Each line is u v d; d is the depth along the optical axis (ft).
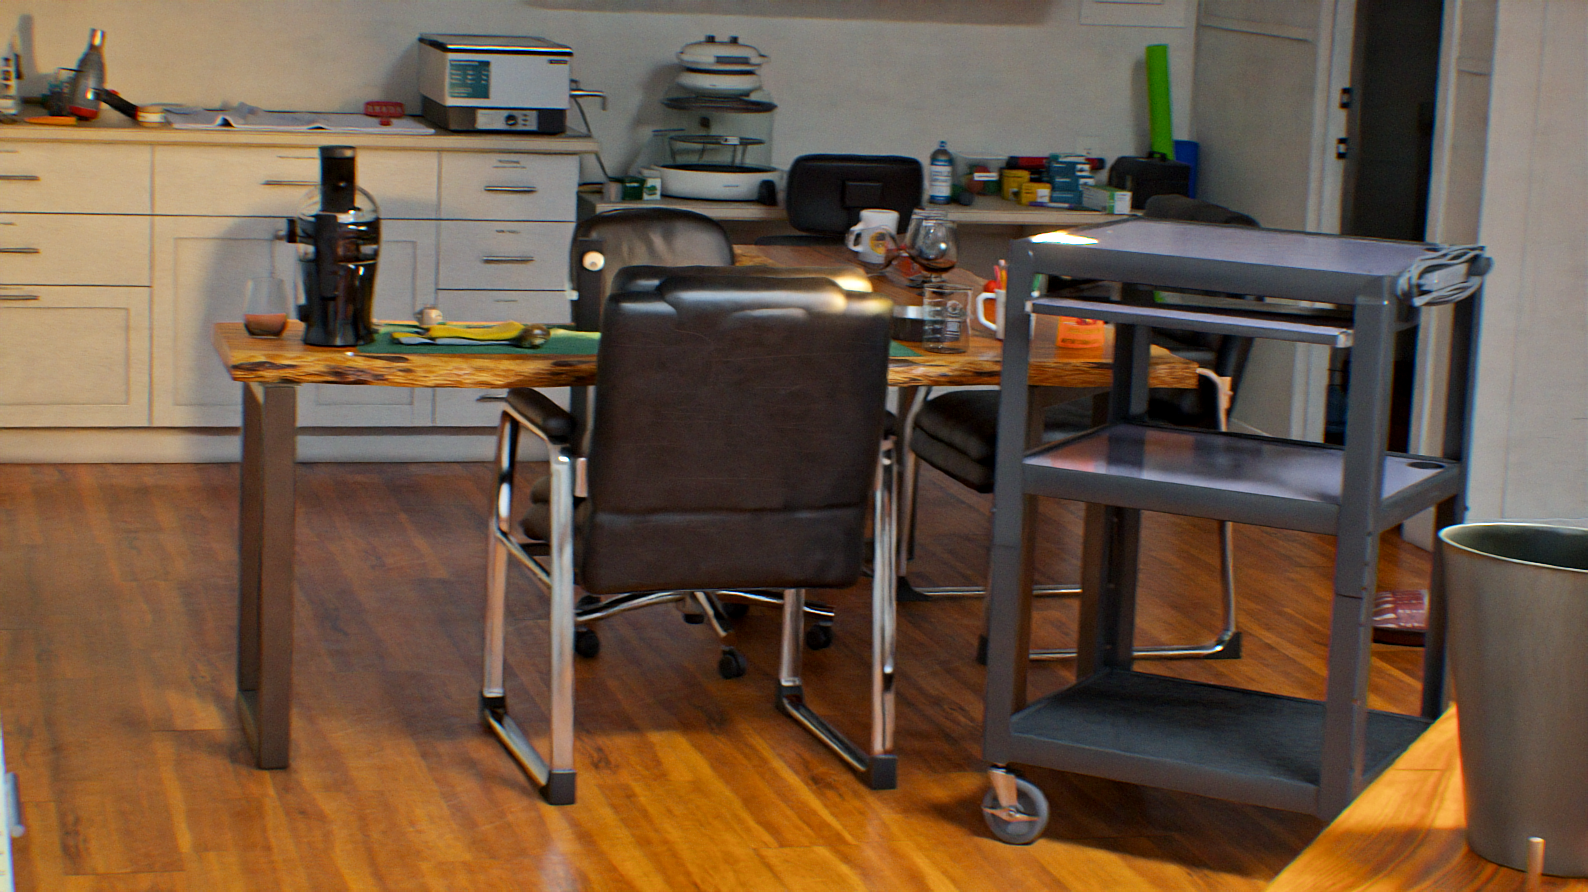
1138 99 32.349
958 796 19.387
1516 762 9.877
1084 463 18.310
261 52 30.055
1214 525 28.042
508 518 20.360
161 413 28.367
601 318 20.312
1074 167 31.006
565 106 28.934
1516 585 9.775
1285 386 30.299
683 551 18.891
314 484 28.069
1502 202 26.463
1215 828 18.967
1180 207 23.673
